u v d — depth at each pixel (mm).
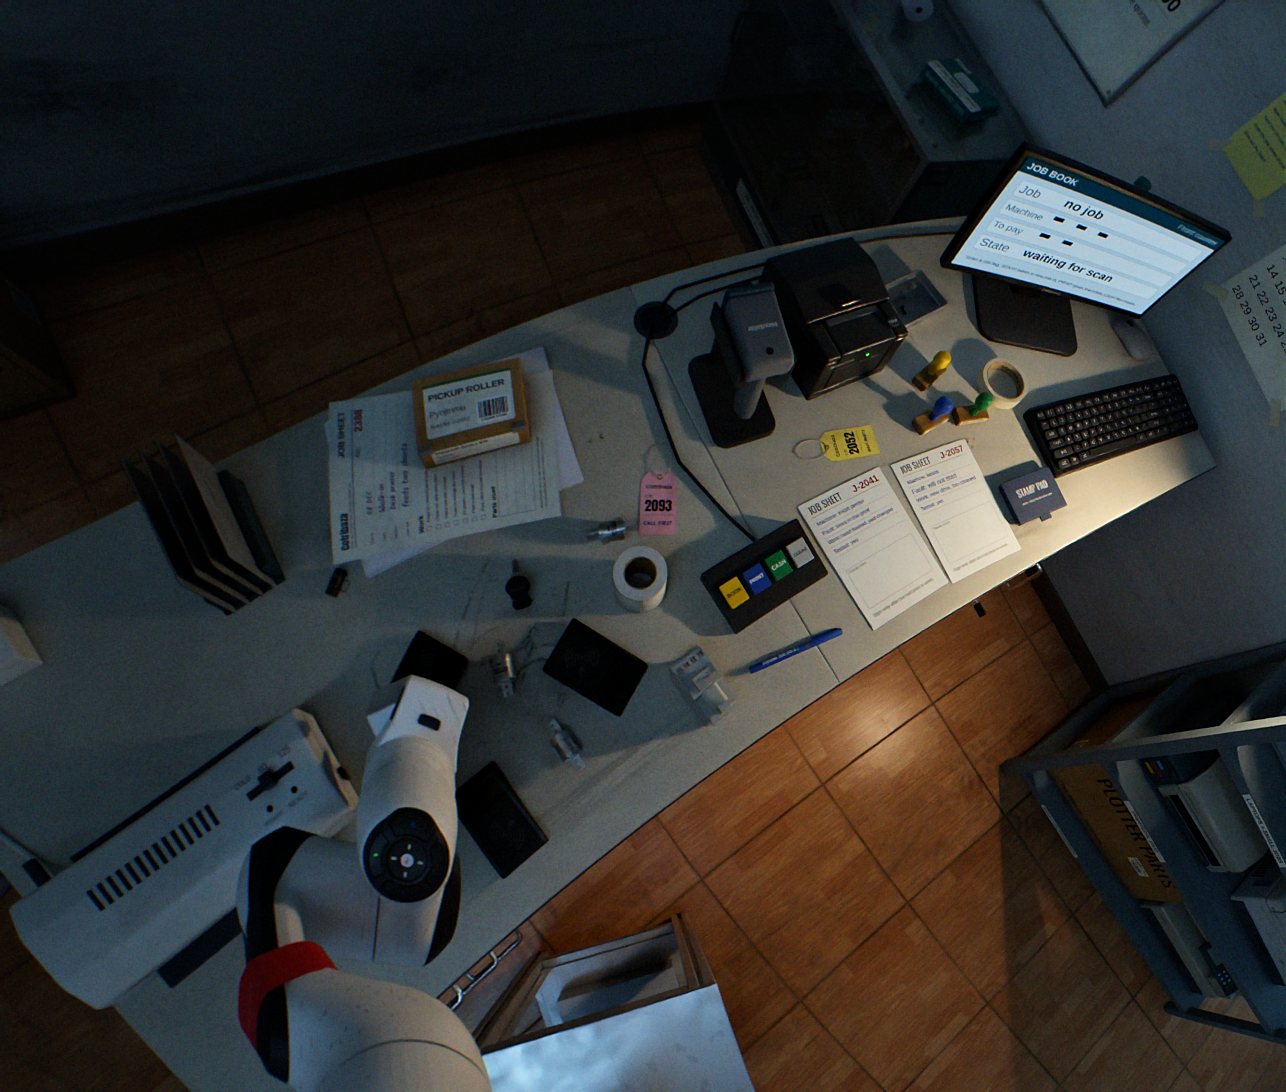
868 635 908
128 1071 415
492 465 541
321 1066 179
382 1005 222
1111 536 1843
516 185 990
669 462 713
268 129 450
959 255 902
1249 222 1120
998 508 1070
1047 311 1151
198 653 300
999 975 1954
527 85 816
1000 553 1068
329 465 392
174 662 281
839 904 1650
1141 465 1304
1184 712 1839
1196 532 1667
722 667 763
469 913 517
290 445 359
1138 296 1139
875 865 1732
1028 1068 1981
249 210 521
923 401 983
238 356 584
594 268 1190
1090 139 1157
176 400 504
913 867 1807
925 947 1805
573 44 806
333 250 693
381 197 746
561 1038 616
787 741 1595
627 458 673
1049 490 1128
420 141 726
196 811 273
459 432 482
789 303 730
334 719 416
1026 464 1115
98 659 224
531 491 580
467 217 915
